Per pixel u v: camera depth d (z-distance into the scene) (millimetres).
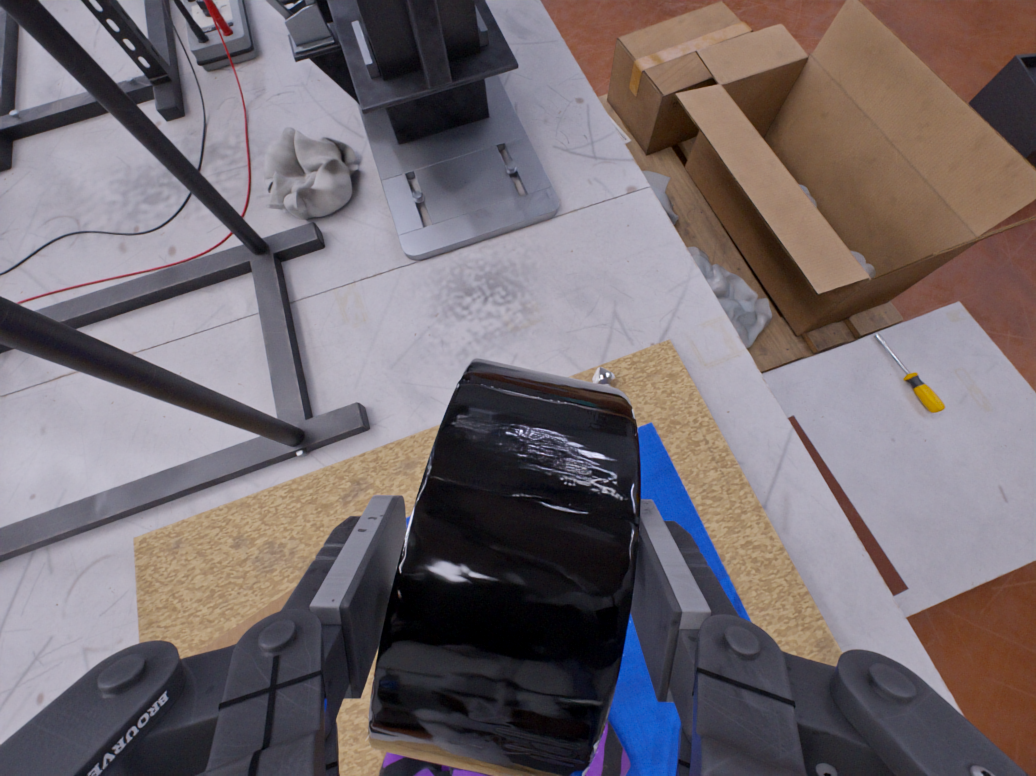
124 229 609
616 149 615
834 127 1235
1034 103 1410
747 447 466
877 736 56
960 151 986
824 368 1090
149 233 605
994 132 924
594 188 593
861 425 1038
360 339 533
